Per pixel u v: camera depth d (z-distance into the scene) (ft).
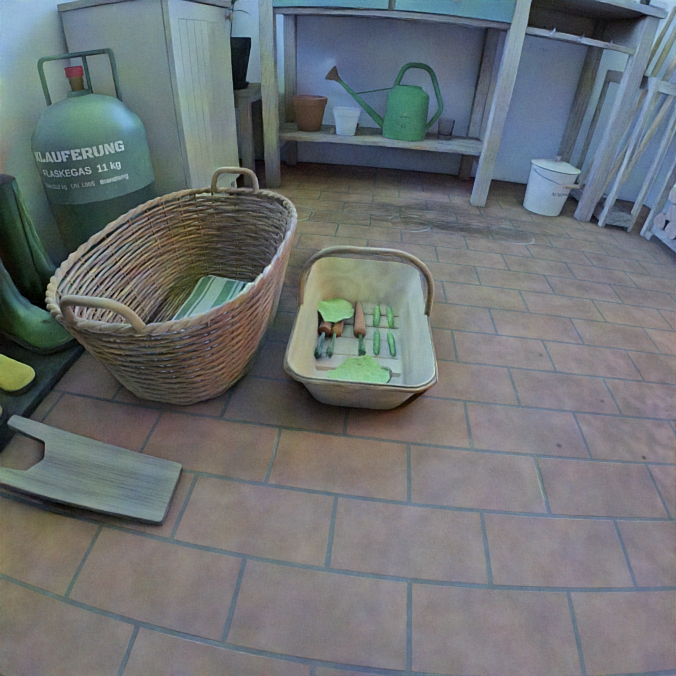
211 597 1.499
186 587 1.521
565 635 1.383
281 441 2.146
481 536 1.746
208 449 2.080
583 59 4.964
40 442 1.852
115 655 1.281
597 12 4.022
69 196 2.811
